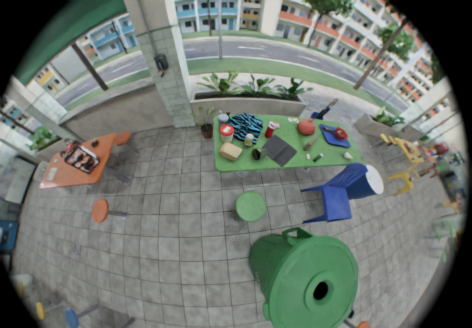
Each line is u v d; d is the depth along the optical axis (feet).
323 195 3.638
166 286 3.411
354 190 3.493
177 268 3.747
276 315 1.270
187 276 3.643
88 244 3.665
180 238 4.230
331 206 3.368
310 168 5.604
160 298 3.172
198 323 2.842
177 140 6.182
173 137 6.278
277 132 3.271
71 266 2.976
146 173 5.344
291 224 4.491
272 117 3.554
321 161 2.904
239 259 3.968
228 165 2.780
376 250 3.628
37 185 4.651
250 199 3.459
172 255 3.941
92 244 3.704
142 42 2.256
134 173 5.335
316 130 3.429
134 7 1.211
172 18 2.020
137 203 4.719
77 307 2.092
